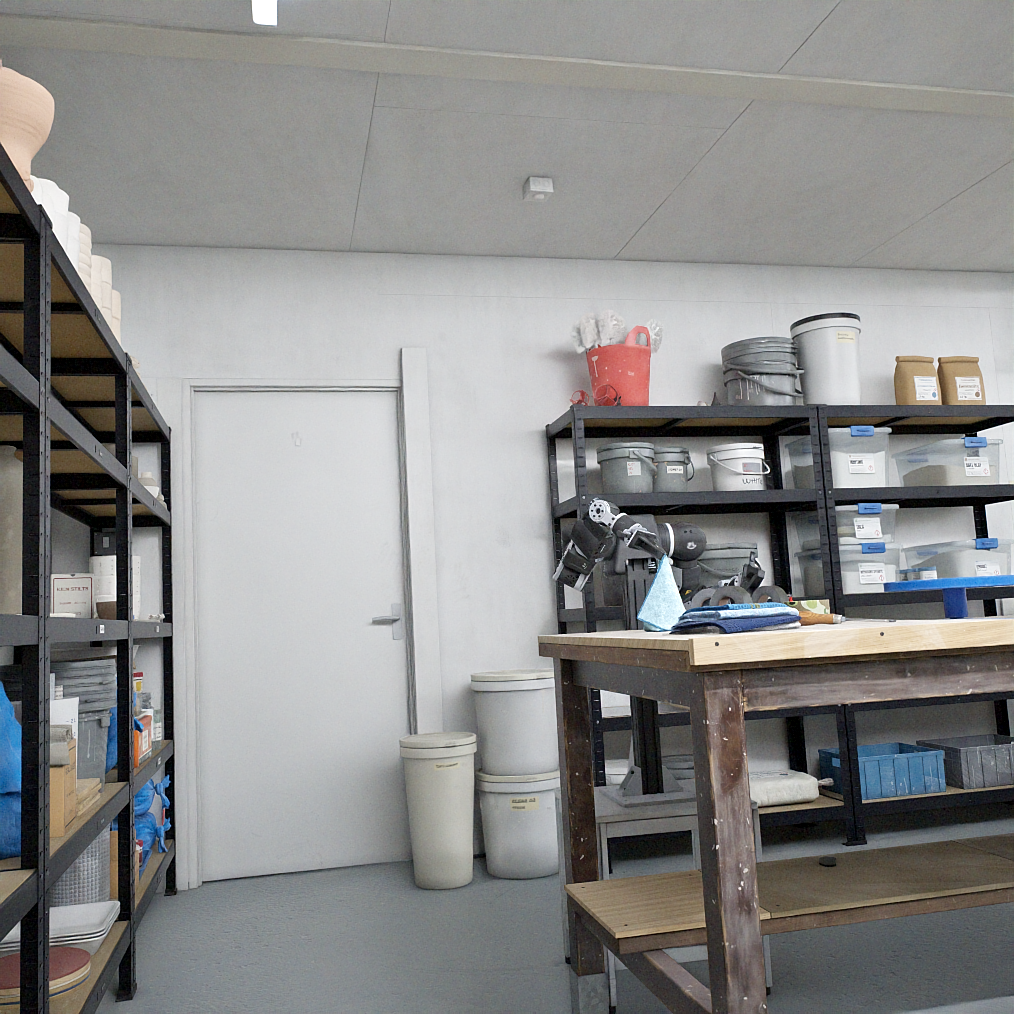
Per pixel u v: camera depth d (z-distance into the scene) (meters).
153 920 3.337
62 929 2.547
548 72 2.855
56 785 2.001
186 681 3.818
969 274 4.849
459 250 4.228
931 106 3.170
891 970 2.545
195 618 3.884
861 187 3.796
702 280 4.525
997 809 4.366
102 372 2.837
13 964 2.207
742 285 4.567
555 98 3.024
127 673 2.750
